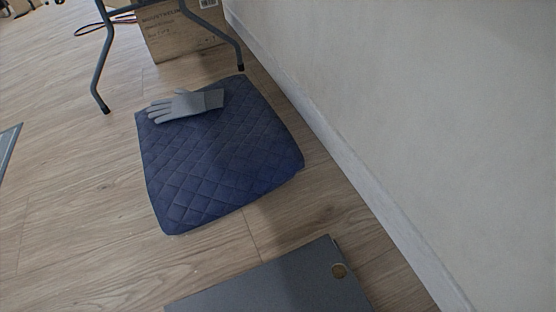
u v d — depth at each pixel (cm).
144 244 58.7
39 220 62.4
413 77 37.1
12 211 64.1
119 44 136.3
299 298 47.4
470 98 29.1
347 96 57.3
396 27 36.3
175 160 64.1
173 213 57.5
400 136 45.1
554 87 18.8
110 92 102.7
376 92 47.1
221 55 117.0
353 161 62.8
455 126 32.9
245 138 67.8
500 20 21.6
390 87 42.9
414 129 41.0
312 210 63.6
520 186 25.7
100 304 48.8
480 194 32.1
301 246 54.4
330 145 72.5
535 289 25.5
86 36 153.8
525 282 27.0
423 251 47.0
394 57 39.3
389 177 52.8
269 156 65.3
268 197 66.5
